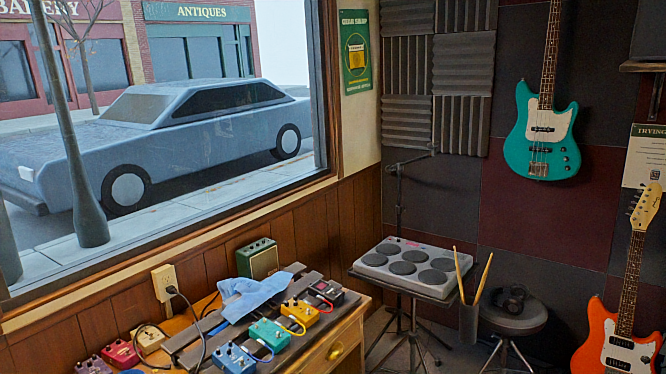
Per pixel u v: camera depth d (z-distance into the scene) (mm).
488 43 1990
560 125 1822
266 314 1406
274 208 1874
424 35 2170
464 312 1610
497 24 1964
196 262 1578
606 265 1974
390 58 2322
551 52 1759
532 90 1954
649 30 1437
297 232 2029
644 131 1740
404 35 2237
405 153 2452
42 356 1197
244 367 1153
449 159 2298
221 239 1655
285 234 1961
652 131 1724
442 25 2095
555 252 2098
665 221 1787
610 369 1771
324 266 2256
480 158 2192
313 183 2072
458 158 2265
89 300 1277
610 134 1818
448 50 2096
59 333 1224
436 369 2291
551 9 1717
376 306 2815
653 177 1766
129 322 1396
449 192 2353
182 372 1251
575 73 1832
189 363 1199
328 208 2205
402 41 2231
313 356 1316
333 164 2201
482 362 2322
